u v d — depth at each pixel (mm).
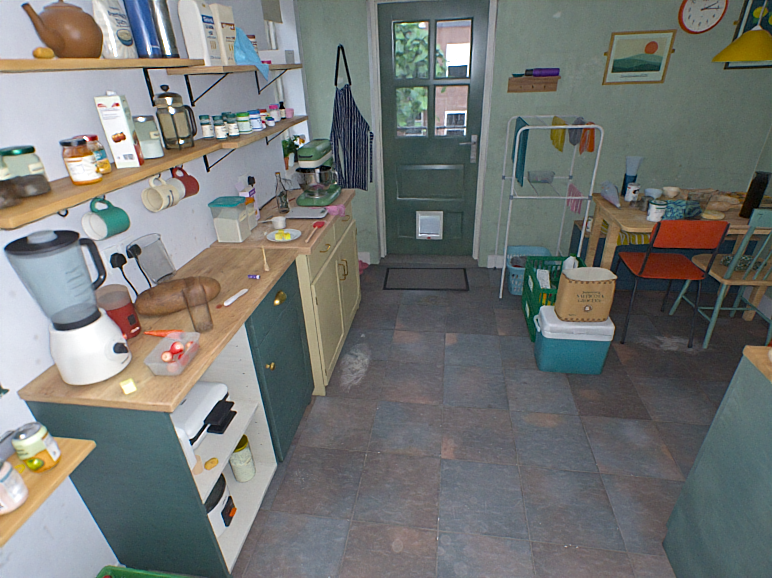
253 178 2365
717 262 2654
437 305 3211
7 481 899
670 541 1539
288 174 2913
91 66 1081
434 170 3647
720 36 2759
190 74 1768
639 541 1611
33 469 994
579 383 2396
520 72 3017
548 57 2950
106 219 1198
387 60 3293
